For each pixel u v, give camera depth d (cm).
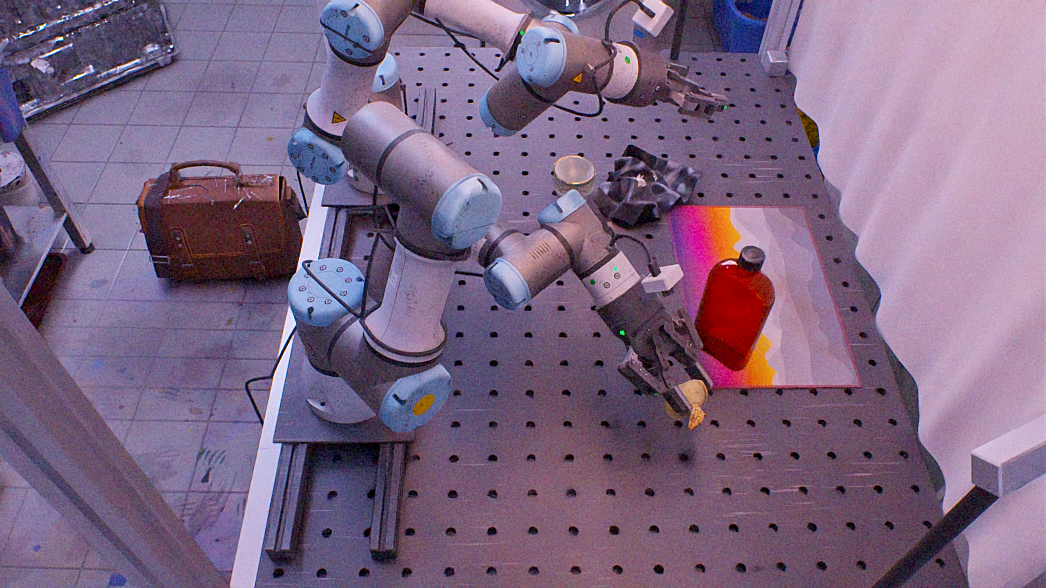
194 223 220.4
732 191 140.4
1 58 196.4
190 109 289.9
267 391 216.3
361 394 88.8
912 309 113.3
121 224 252.8
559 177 130.9
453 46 308.8
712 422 111.5
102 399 212.5
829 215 137.6
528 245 94.9
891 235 122.0
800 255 130.9
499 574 96.2
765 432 110.1
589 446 107.7
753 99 157.4
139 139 278.6
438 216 73.6
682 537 100.1
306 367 101.7
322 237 129.7
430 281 80.2
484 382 113.4
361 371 87.5
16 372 41.0
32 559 184.6
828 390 114.8
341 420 103.7
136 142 277.5
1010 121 90.4
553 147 145.9
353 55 96.5
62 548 186.6
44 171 218.3
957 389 100.9
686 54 164.1
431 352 85.1
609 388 113.6
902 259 119.6
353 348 88.8
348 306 86.3
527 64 88.4
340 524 99.4
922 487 105.6
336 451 105.7
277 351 224.6
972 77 99.7
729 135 150.1
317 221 132.3
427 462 105.2
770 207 137.8
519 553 98.0
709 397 113.3
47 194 224.8
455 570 96.3
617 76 92.7
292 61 310.5
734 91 158.8
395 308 82.6
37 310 229.8
